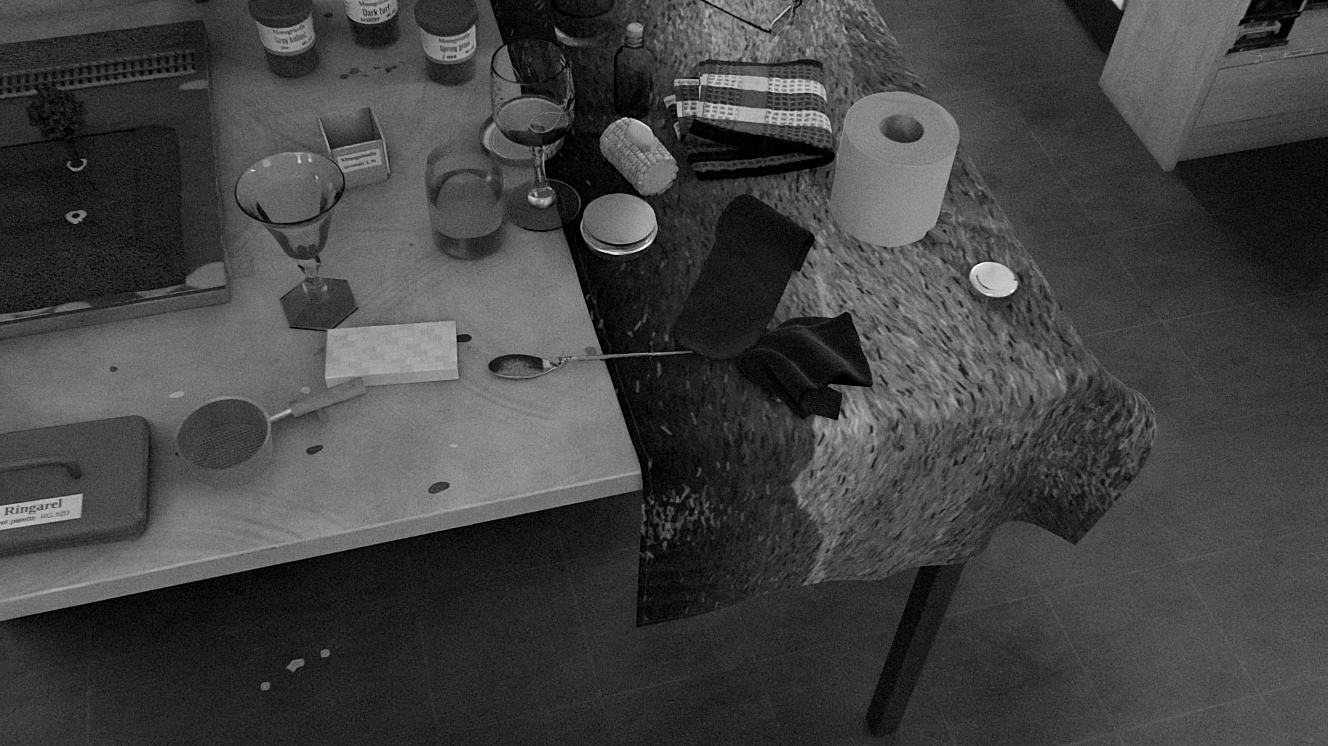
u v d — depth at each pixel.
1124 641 1.867
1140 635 1.875
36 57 1.318
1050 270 2.346
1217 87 2.388
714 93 1.327
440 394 1.091
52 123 1.110
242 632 1.824
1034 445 1.178
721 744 1.744
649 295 1.171
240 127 1.299
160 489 1.019
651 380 1.108
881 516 1.192
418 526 1.021
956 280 1.198
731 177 1.270
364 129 1.267
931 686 1.810
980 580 1.924
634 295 1.171
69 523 0.965
